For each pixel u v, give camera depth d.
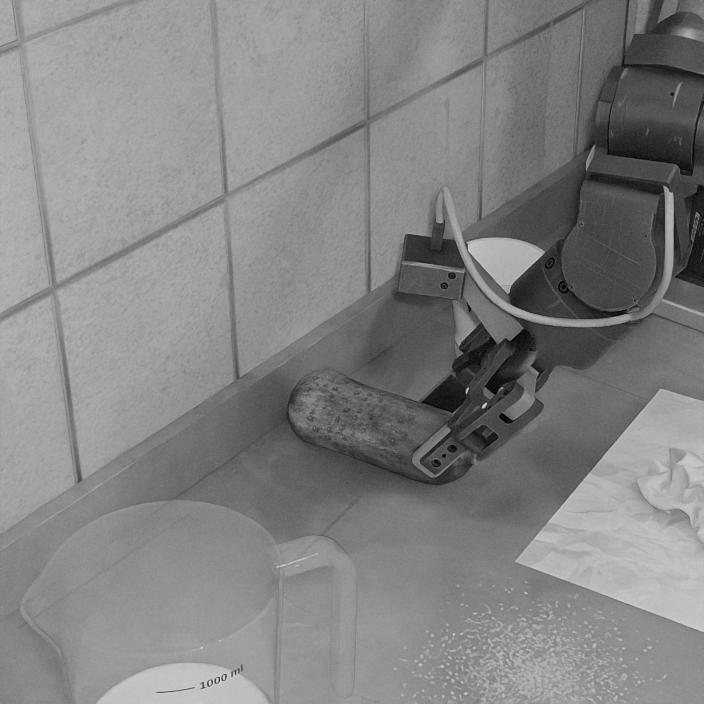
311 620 0.965
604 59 1.401
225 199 1.037
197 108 0.983
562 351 0.994
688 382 1.187
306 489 1.079
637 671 0.924
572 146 1.405
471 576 0.998
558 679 0.919
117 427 1.020
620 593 0.982
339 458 1.109
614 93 0.952
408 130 1.183
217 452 1.094
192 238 1.020
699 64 0.942
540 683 0.916
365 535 1.035
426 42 1.165
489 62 1.245
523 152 1.336
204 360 1.072
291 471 1.097
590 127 1.421
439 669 0.927
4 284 0.898
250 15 0.995
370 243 1.188
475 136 1.265
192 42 0.960
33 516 0.975
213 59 0.980
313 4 1.043
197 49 0.966
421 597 0.982
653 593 0.981
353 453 1.088
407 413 1.069
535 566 1.005
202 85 0.980
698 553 1.014
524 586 0.990
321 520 1.049
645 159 0.962
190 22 0.953
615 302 0.916
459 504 1.062
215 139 1.007
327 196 1.127
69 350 0.960
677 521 1.043
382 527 1.042
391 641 0.948
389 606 0.975
